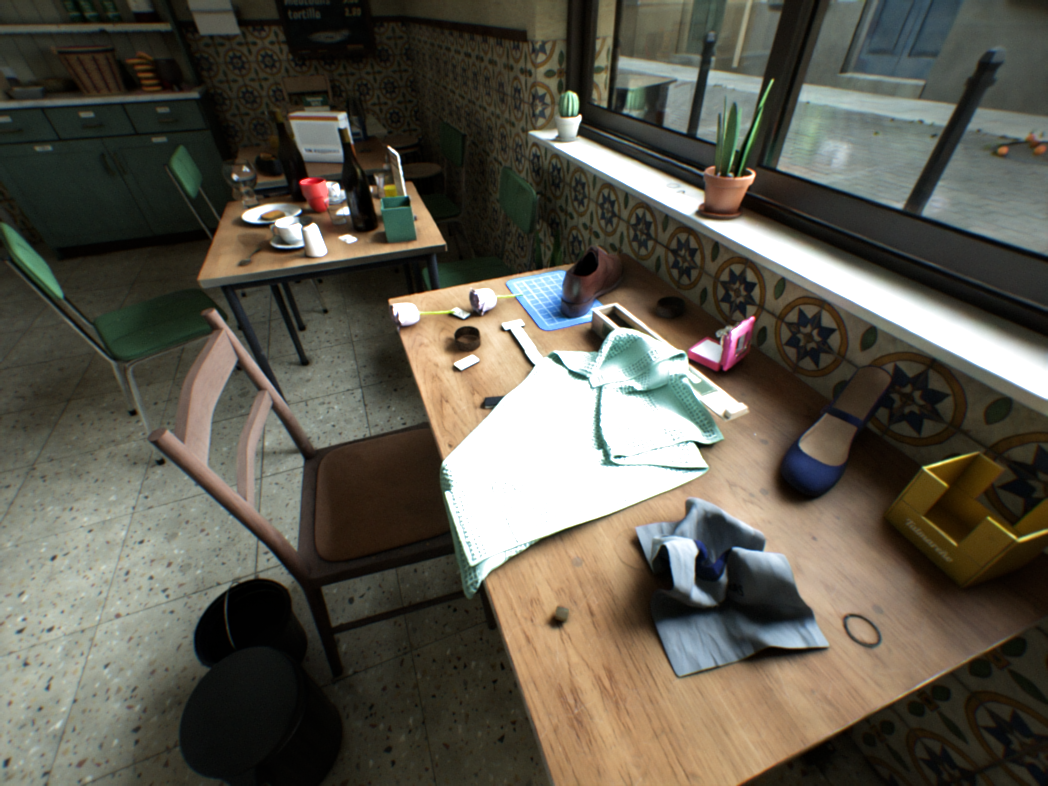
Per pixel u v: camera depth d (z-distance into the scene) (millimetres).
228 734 859
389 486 1091
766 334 1017
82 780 1070
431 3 2749
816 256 918
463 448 786
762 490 710
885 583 597
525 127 1934
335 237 1518
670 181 1308
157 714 1161
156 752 1103
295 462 1776
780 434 799
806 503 691
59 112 2801
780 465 747
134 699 1187
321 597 998
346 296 2775
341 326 2518
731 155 1023
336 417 1964
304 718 932
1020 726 751
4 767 1095
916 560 620
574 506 678
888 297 790
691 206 1151
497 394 897
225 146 3402
